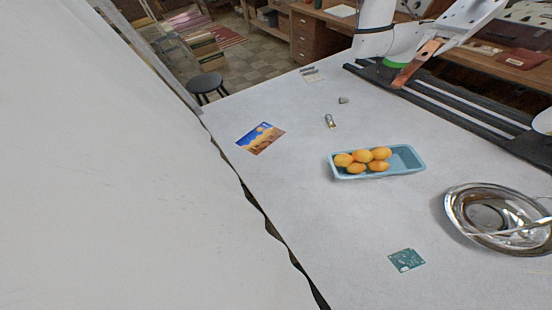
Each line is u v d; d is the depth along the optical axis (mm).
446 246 509
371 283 488
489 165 614
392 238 538
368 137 743
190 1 4387
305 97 929
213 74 1471
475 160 630
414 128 736
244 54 2764
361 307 465
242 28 3289
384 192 614
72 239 85
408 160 635
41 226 76
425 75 852
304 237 572
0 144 81
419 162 591
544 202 534
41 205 78
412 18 1269
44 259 73
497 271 466
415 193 598
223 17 3710
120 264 100
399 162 664
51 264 74
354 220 579
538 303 426
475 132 677
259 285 200
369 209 591
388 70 840
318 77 991
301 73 1032
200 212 210
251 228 421
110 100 214
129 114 236
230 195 452
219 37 3206
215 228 236
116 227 107
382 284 484
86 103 173
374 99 854
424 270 487
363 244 540
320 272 517
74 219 88
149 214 135
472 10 329
